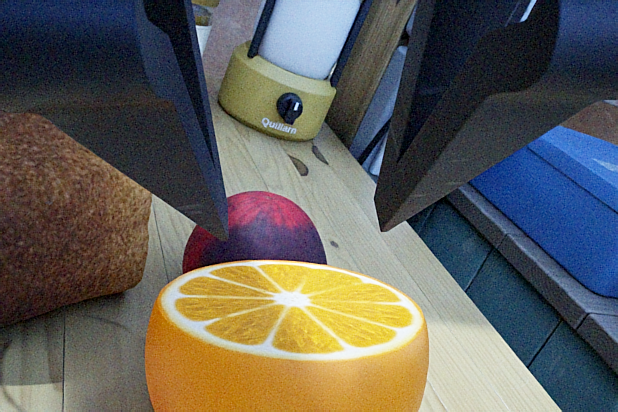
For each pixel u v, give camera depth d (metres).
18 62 0.067
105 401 0.226
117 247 0.254
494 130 0.102
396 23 0.624
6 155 0.218
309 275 0.238
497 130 0.102
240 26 0.686
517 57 0.083
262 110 0.539
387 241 0.452
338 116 0.698
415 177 0.120
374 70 0.646
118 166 0.100
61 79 0.069
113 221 0.247
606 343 0.470
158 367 0.182
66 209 0.224
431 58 0.118
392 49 0.597
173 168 0.103
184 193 0.112
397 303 0.217
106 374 0.237
